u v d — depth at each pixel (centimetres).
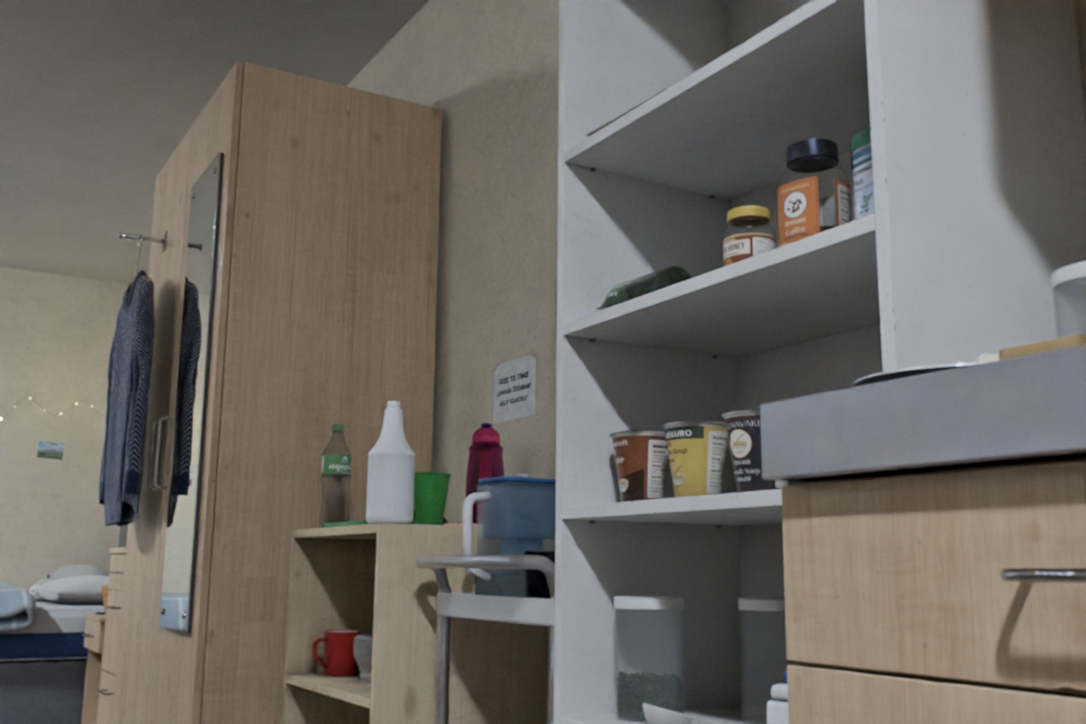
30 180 486.8
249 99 277.2
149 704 286.6
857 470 82.8
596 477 165.3
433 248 297.6
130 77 382.7
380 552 204.4
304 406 271.8
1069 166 130.2
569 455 163.4
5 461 614.5
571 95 174.3
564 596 159.1
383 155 294.2
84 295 650.2
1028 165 126.0
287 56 365.7
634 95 181.1
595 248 172.0
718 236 185.7
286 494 266.0
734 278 132.9
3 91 395.1
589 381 167.4
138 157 458.0
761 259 128.4
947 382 76.2
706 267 183.2
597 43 178.8
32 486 619.5
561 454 162.9
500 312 266.3
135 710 301.1
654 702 151.0
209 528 255.5
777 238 177.4
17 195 506.9
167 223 335.5
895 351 109.4
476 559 177.2
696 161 170.5
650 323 157.7
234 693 252.3
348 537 242.1
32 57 368.3
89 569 593.1
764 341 169.3
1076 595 68.4
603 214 173.8
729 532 176.8
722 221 186.7
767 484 135.1
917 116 117.0
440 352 294.4
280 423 268.0
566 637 158.2
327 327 278.2
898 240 112.2
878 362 156.0
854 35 129.9
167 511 292.3
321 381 275.1
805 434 87.7
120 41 356.4
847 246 119.3
